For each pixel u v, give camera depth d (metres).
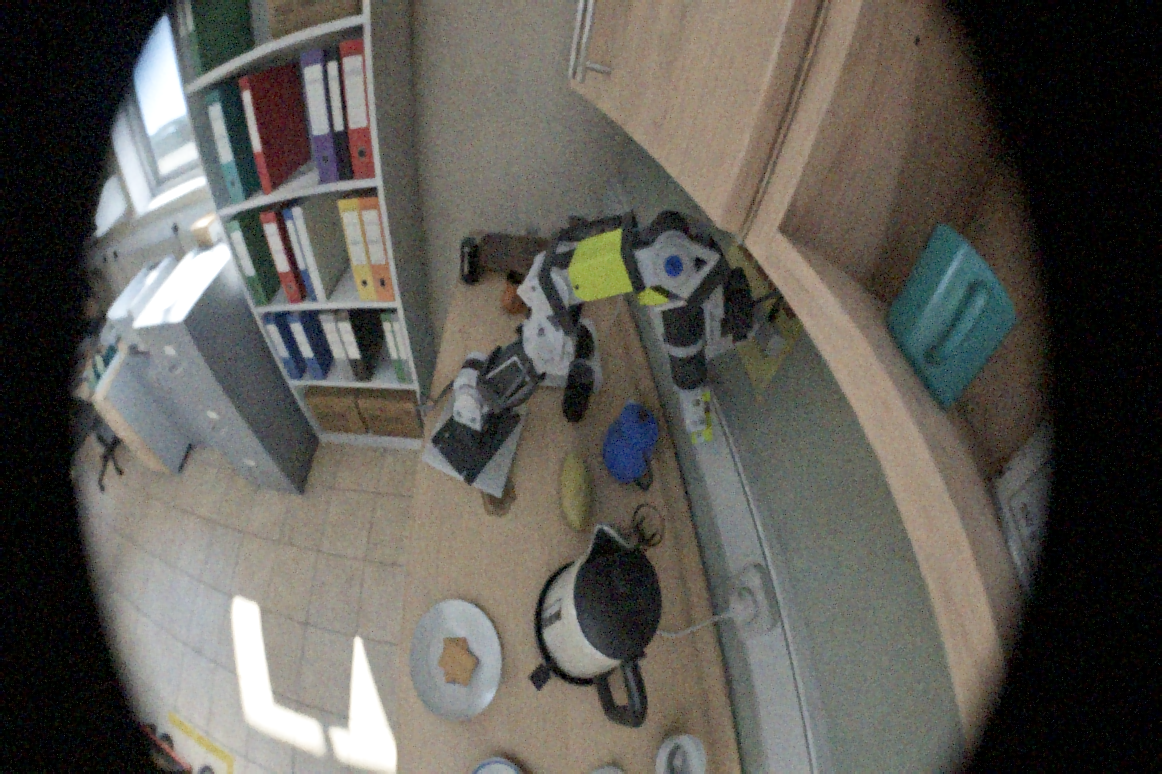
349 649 0.935
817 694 0.226
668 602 0.517
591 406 0.750
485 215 1.117
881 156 0.080
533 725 0.371
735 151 0.114
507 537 0.538
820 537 0.279
